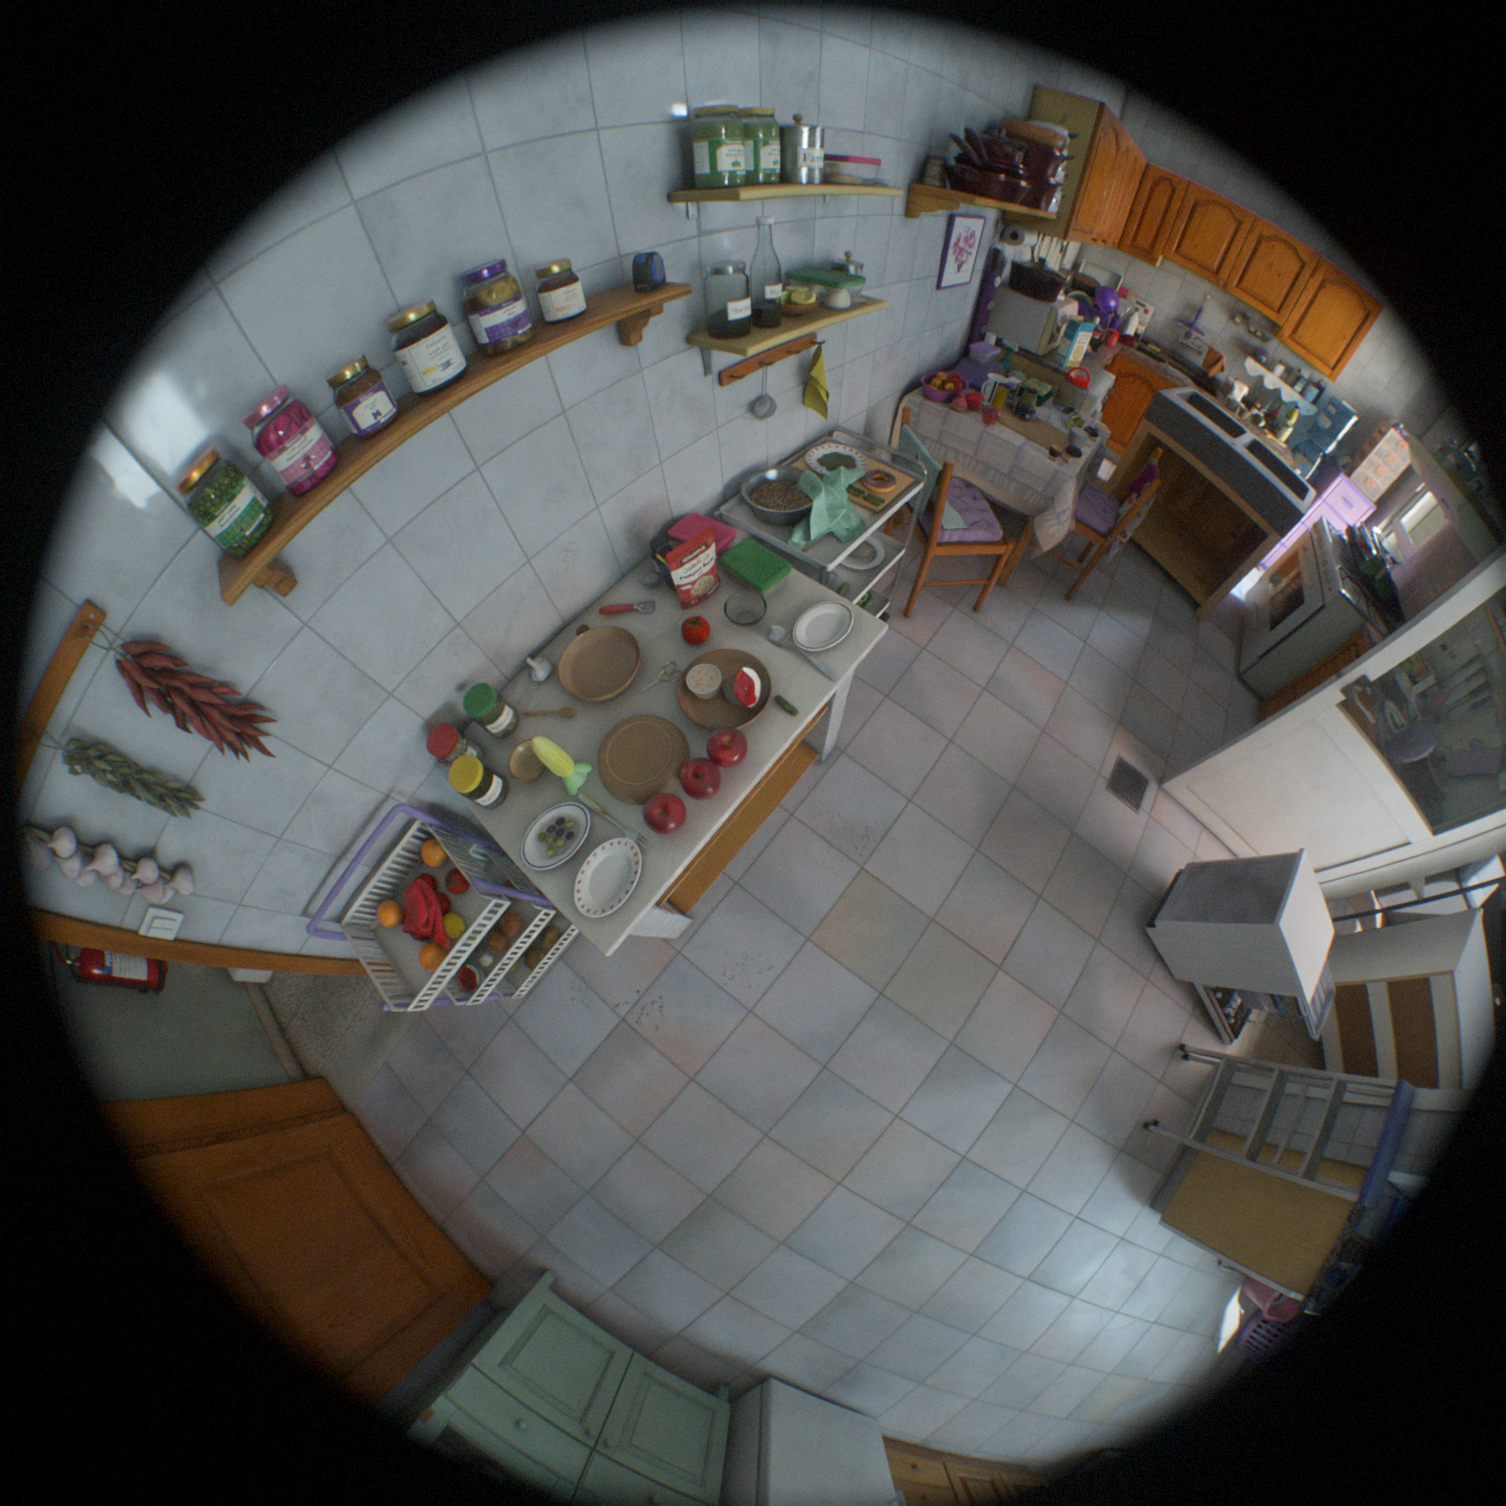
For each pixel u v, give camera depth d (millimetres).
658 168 412
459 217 298
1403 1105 409
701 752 971
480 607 845
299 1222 616
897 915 1595
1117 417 2384
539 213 371
